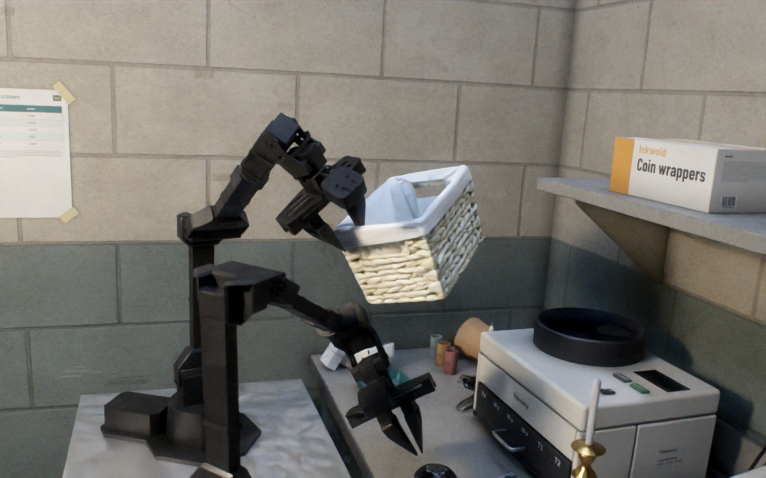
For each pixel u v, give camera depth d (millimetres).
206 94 1531
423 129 1694
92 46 1443
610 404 1088
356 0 1577
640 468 1138
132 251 1564
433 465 1124
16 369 1550
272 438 1332
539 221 1847
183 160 1550
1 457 1585
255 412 1436
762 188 1067
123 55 1465
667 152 1117
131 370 1625
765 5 1174
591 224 1688
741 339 1240
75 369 1587
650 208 1083
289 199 1640
